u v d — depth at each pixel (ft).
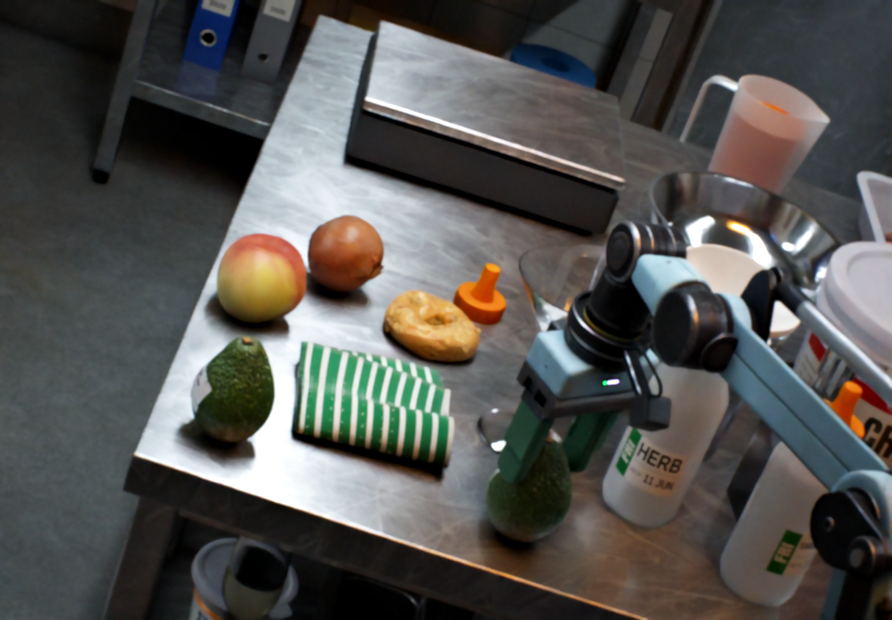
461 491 5.357
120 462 9.902
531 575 5.128
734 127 7.497
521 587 5.105
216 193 12.672
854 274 5.907
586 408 4.934
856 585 3.629
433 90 6.959
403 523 5.143
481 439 5.615
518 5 13.432
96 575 9.096
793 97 13.234
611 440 5.840
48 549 9.140
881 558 3.608
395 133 6.775
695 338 4.403
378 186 6.781
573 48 13.546
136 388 10.507
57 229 11.645
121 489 9.716
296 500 5.077
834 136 13.341
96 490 9.642
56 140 12.586
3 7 13.774
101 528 9.403
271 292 5.628
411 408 5.485
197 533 6.619
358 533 5.071
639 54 13.519
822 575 5.576
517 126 6.927
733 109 7.509
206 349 5.550
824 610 3.888
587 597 5.124
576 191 6.854
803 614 5.375
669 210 7.040
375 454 5.376
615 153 7.006
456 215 6.784
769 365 4.322
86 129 12.848
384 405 5.343
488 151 6.826
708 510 5.680
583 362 4.839
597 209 6.886
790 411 4.238
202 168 12.905
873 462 3.968
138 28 11.737
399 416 5.320
